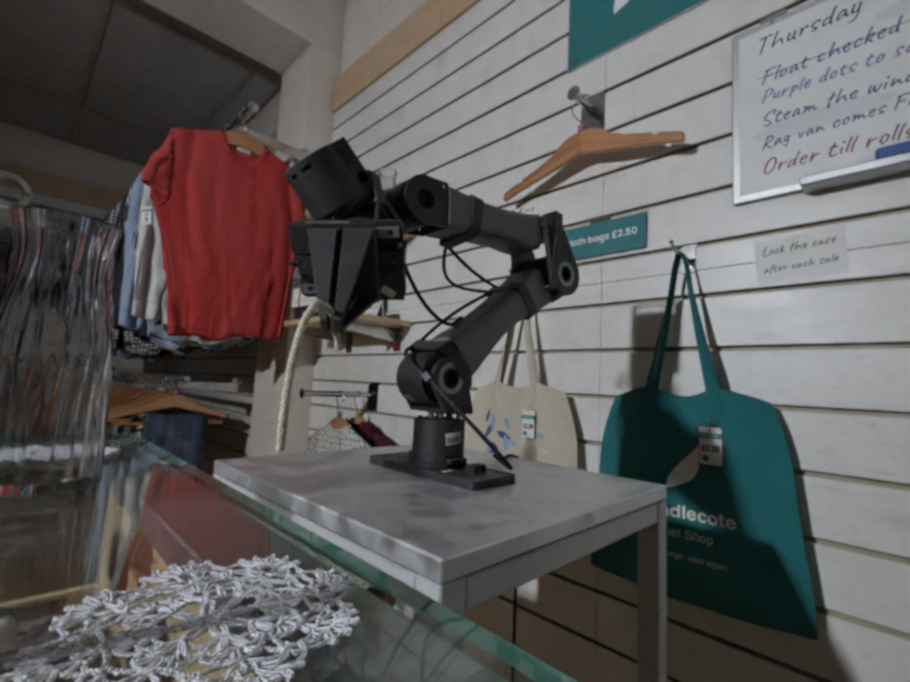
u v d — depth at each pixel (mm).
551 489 494
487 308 606
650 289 927
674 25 950
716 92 877
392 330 1502
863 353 688
